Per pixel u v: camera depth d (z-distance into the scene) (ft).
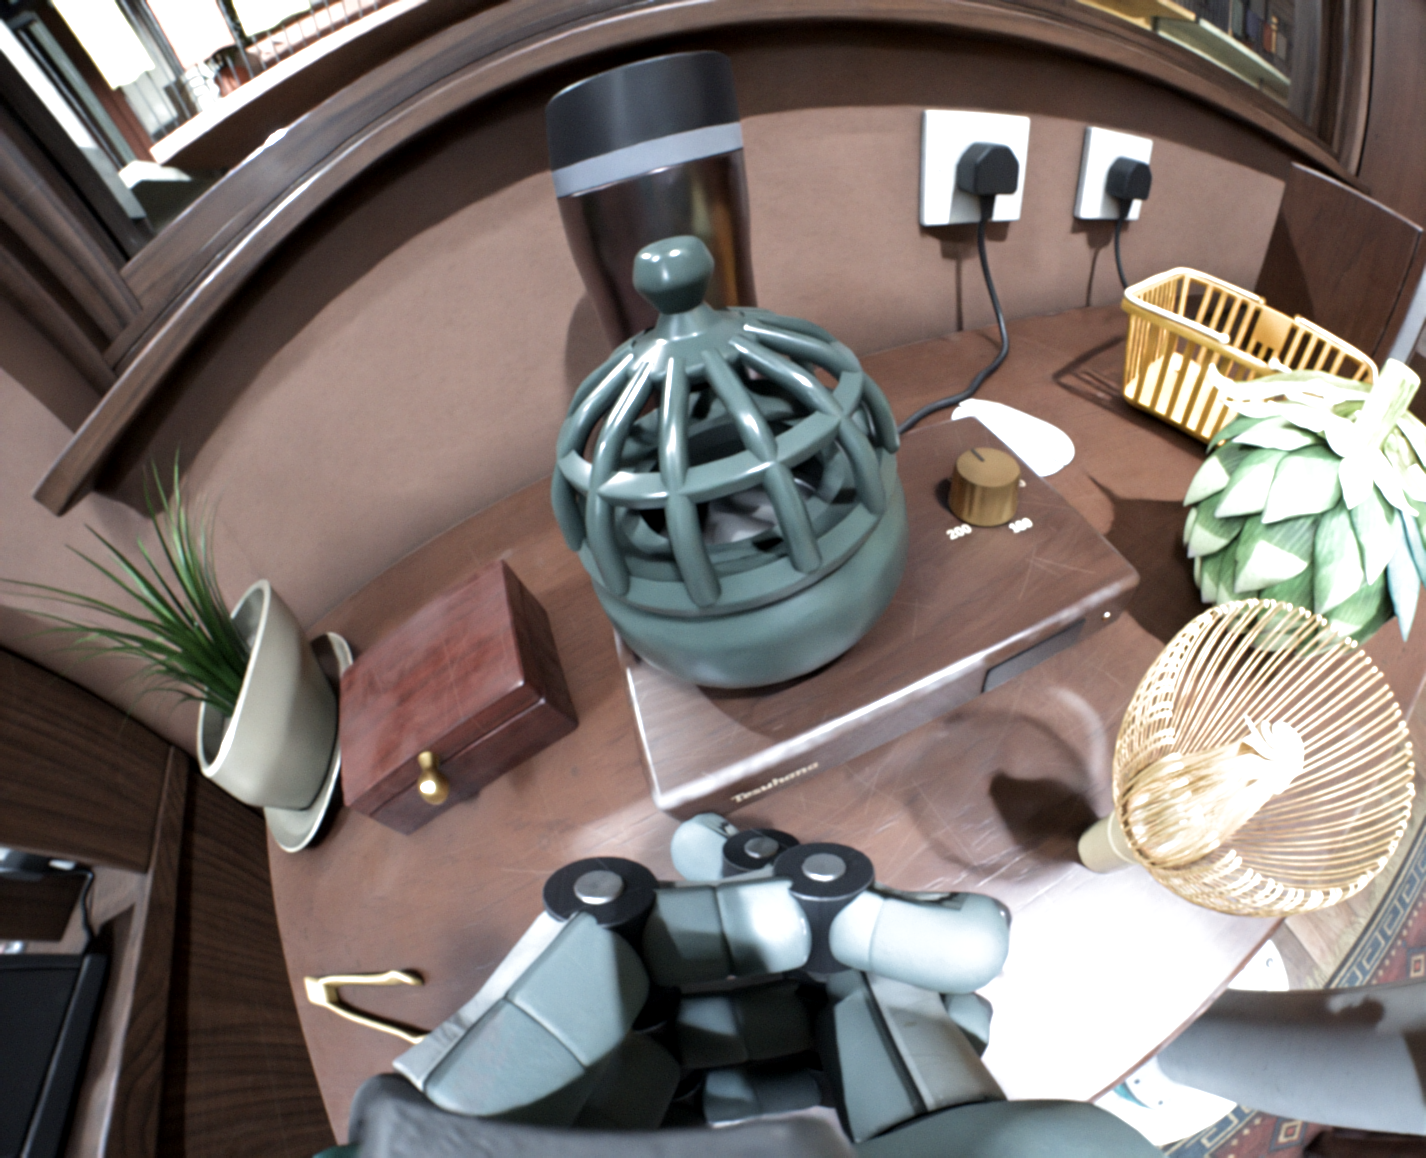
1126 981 0.418
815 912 0.175
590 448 0.966
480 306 0.618
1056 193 1.104
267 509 0.435
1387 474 0.413
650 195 0.413
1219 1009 1.437
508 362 0.727
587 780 0.541
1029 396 1.067
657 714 0.482
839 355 0.369
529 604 0.620
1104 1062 0.362
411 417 0.646
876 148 0.818
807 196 0.836
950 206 0.982
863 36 0.596
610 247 0.447
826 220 0.898
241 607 0.331
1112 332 1.327
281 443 0.409
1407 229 0.660
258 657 0.287
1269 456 0.495
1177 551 0.792
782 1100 0.168
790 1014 0.173
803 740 0.475
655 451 0.472
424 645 0.491
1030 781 0.565
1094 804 0.545
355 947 0.289
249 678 0.257
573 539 0.365
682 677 0.425
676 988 0.168
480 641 0.501
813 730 0.481
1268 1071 0.885
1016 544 0.632
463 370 0.673
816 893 0.178
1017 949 0.448
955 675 0.526
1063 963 0.436
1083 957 0.439
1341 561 0.431
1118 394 1.096
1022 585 0.592
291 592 0.573
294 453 0.452
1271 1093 0.804
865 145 0.803
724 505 0.532
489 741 0.482
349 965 0.258
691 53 0.307
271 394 0.331
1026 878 0.496
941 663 0.528
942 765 0.577
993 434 0.777
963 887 0.491
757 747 0.466
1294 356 1.209
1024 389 1.085
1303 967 2.064
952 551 0.623
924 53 0.672
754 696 0.500
